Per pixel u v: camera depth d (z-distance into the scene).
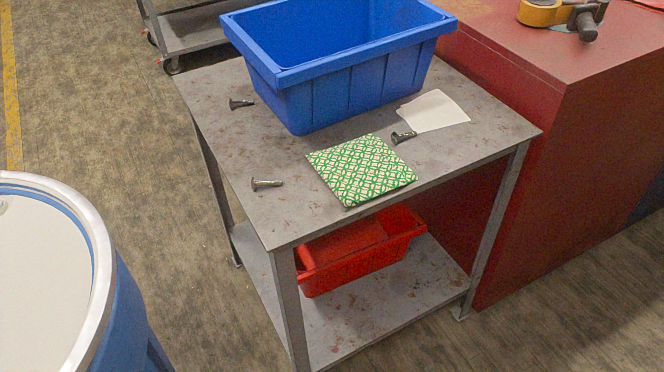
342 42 1.278
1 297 0.648
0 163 2.342
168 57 2.731
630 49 1.077
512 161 1.110
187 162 2.310
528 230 1.404
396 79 1.098
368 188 0.920
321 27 1.219
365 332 1.424
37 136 2.493
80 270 0.678
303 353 1.212
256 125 1.103
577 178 1.333
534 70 1.046
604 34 1.131
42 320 0.621
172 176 2.240
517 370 1.527
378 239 1.674
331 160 0.983
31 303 0.640
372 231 1.701
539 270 1.715
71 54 3.128
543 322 1.647
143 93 2.765
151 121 2.563
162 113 2.614
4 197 0.798
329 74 0.970
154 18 2.554
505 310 1.684
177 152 2.367
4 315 0.628
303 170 0.987
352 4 1.230
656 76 1.164
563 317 1.658
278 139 1.063
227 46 3.151
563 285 1.752
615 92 1.110
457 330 1.633
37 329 0.612
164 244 1.943
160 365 0.916
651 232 1.921
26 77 2.930
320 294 1.513
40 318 0.623
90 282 0.662
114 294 0.646
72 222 0.745
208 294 1.764
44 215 0.758
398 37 0.983
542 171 1.189
